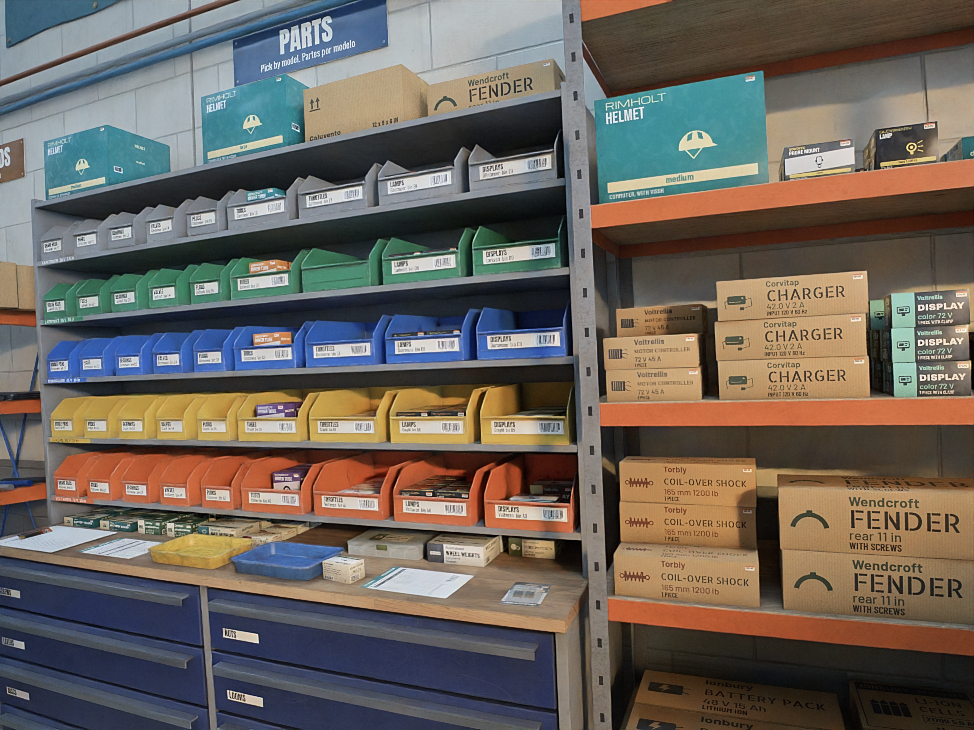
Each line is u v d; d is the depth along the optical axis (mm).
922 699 1354
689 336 1174
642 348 1208
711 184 1151
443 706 1293
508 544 1660
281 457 1913
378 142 1627
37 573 1757
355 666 1380
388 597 1339
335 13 1952
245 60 2091
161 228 1841
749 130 1124
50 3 2456
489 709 1261
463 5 1797
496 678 1253
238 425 1754
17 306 2147
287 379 2057
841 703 1489
